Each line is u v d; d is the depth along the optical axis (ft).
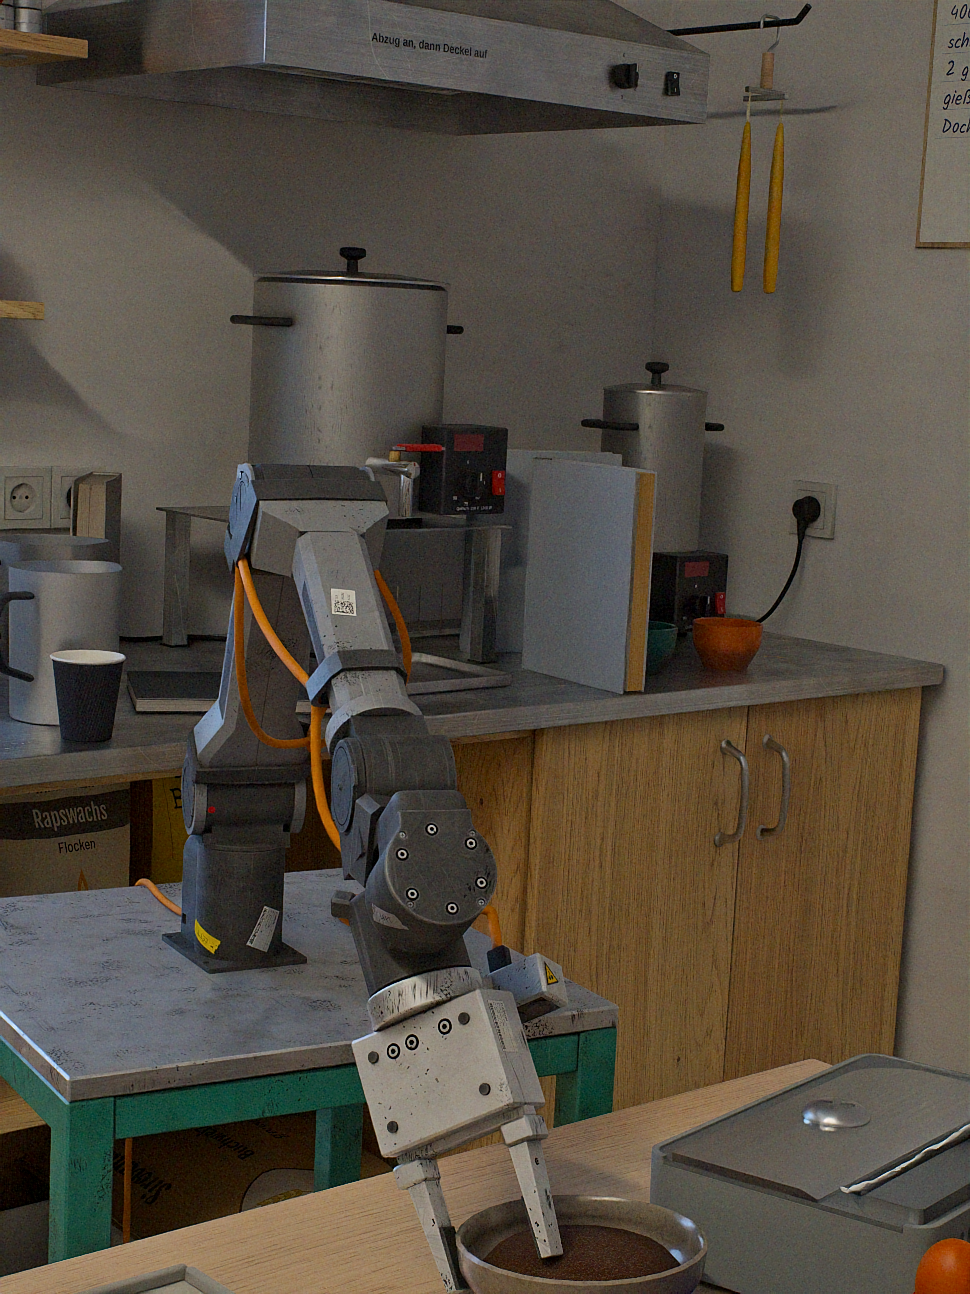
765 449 11.457
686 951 9.764
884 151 10.757
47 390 9.683
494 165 11.144
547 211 11.418
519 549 10.189
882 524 10.898
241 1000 4.981
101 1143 4.485
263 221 10.290
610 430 10.839
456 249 11.062
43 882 8.886
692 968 9.806
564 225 11.508
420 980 3.699
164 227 9.949
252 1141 9.628
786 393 11.326
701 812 9.698
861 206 10.885
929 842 10.788
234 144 10.127
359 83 10.521
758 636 10.038
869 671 10.227
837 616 11.151
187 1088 4.572
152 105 9.821
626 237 11.807
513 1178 4.298
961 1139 4.036
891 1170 3.981
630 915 9.497
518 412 11.485
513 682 9.411
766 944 10.114
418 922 3.578
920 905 10.853
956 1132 3.903
